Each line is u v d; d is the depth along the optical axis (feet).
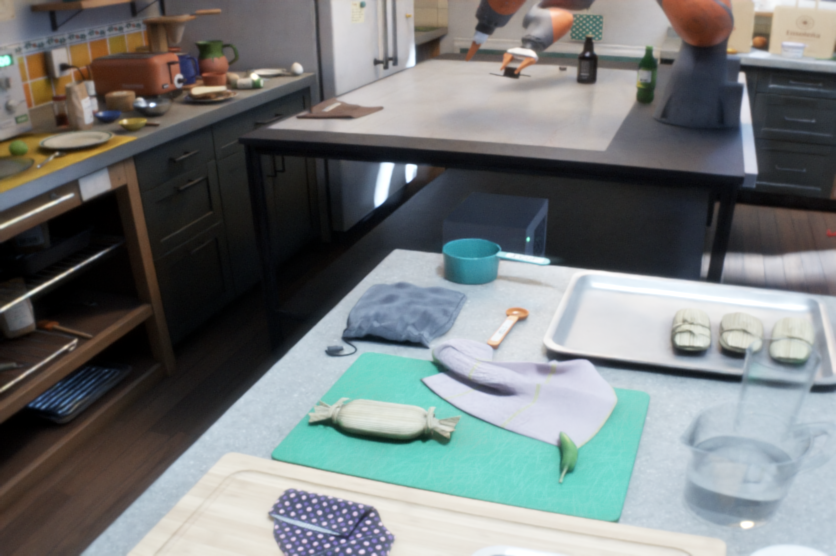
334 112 8.101
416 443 2.617
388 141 7.049
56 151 6.584
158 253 7.759
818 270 10.766
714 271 6.624
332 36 9.885
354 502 2.235
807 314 3.511
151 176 7.434
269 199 9.723
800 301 3.559
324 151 7.135
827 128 12.205
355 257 9.555
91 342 7.056
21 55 8.222
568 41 14.690
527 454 2.554
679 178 6.283
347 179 11.092
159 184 7.578
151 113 7.743
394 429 2.582
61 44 8.762
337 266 9.308
